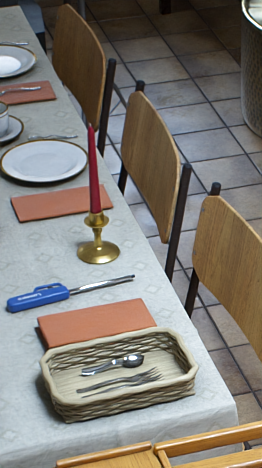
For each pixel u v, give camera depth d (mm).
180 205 2880
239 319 2728
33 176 2932
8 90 3239
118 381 2367
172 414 2306
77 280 2627
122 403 2292
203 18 5504
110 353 2408
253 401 3531
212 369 2408
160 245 4127
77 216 2817
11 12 3655
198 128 4740
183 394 2331
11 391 2349
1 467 2231
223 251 2762
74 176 2951
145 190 3128
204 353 2446
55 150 3020
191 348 2457
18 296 2545
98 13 5527
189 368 2357
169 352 2434
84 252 2687
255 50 4522
